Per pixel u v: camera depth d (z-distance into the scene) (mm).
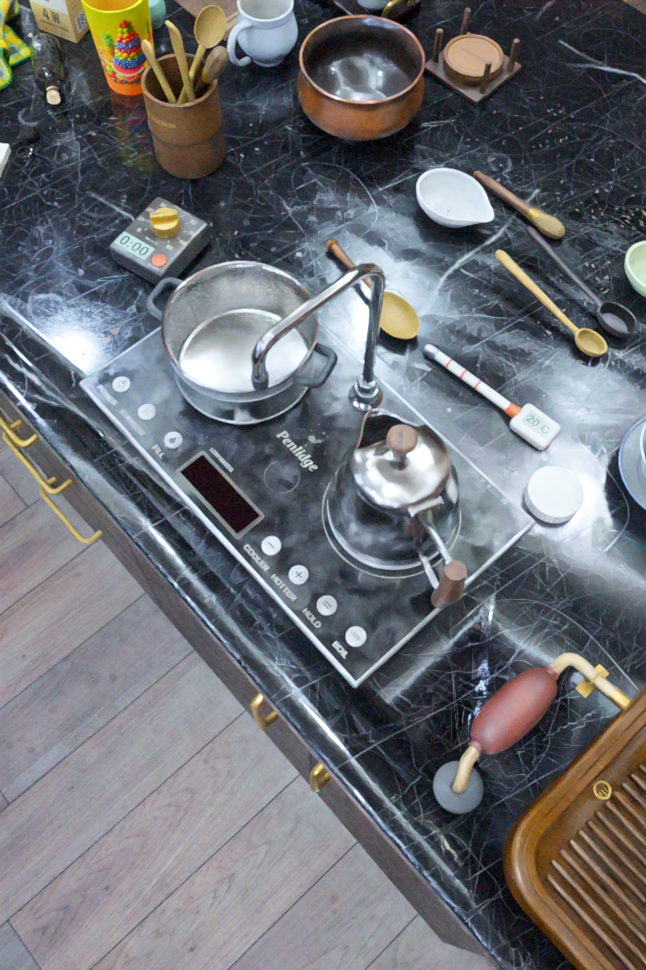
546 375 984
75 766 1605
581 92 1170
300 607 857
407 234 1065
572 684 839
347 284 729
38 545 1783
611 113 1155
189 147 1050
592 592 878
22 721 1637
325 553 881
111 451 937
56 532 1795
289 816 1574
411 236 1064
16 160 1106
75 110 1144
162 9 1191
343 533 847
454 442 947
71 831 1558
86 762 1608
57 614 1723
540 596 876
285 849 1551
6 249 1047
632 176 1109
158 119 1021
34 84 1162
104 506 912
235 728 1637
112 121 1136
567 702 832
